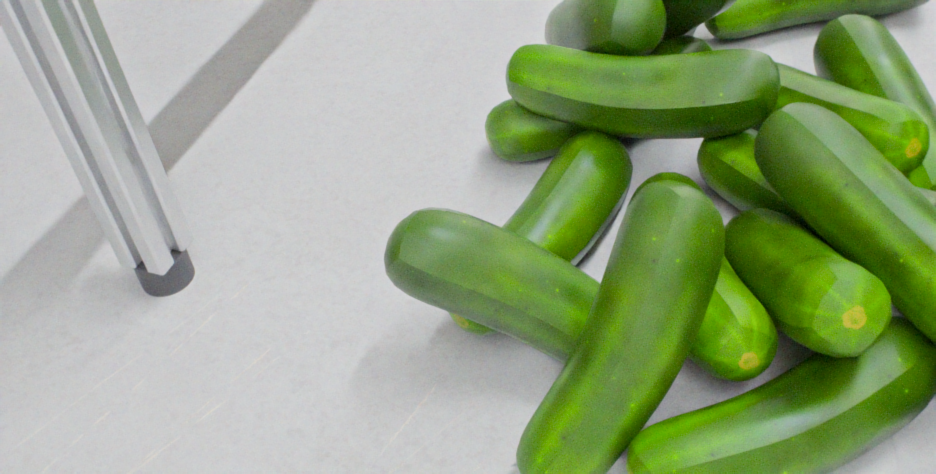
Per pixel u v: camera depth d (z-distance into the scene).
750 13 0.686
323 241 0.620
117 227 0.570
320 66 0.748
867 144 0.503
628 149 0.648
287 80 0.740
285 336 0.571
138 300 0.603
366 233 0.621
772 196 0.557
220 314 0.588
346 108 0.709
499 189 0.635
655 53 0.636
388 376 0.543
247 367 0.558
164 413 0.543
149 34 0.802
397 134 0.684
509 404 0.522
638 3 0.582
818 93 0.575
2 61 0.797
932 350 0.468
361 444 0.515
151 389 0.555
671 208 0.447
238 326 0.580
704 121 0.563
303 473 0.507
